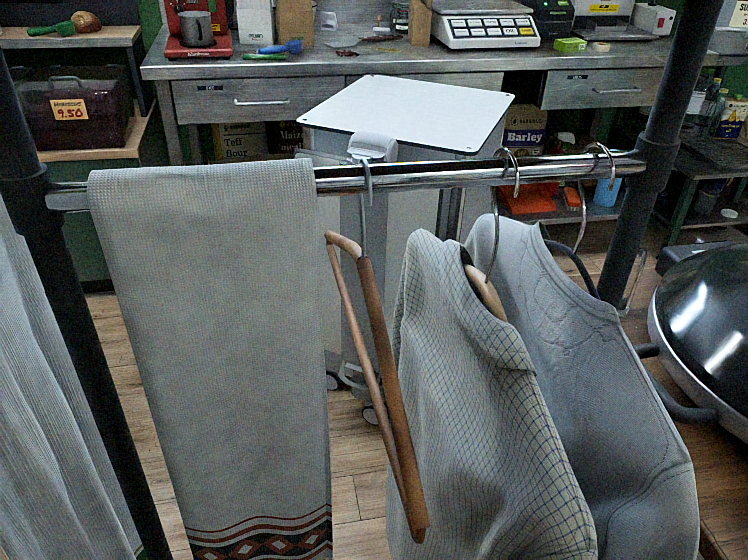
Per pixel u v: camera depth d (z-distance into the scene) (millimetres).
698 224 2443
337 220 1305
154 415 533
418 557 903
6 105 362
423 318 736
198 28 1640
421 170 446
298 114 1807
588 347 508
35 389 574
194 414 531
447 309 604
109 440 541
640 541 453
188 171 414
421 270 711
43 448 554
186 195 410
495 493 537
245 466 607
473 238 749
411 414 811
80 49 2128
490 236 690
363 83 1572
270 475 615
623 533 471
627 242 526
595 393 496
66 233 1974
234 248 449
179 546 1372
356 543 1390
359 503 1479
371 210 1235
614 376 477
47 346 628
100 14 2062
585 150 497
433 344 701
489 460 545
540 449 446
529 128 2459
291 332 499
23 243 584
